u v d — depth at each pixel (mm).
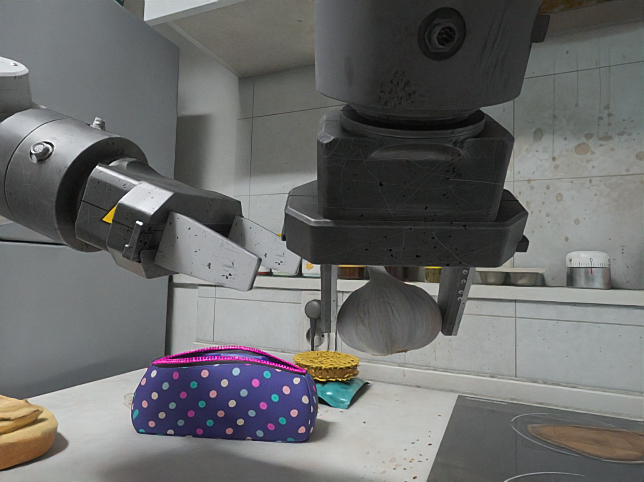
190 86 1163
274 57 981
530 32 152
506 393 675
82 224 261
